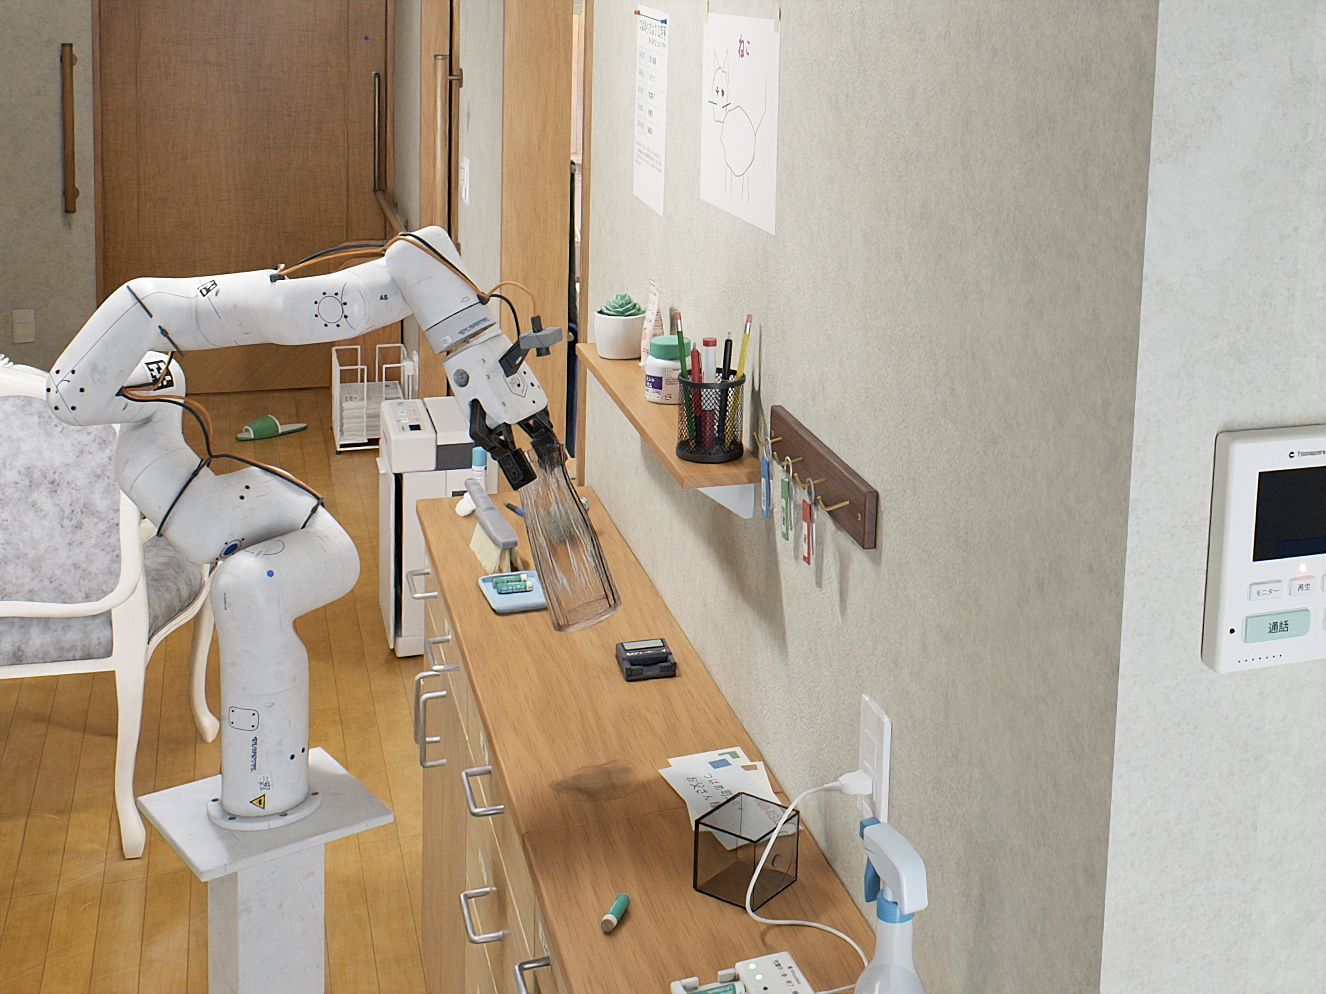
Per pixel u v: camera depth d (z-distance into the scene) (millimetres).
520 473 1962
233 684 2009
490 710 2210
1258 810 1346
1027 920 1425
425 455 4342
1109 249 1284
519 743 2125
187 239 6588
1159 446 1263
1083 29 1321
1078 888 1338
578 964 1679
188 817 2036
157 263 6556
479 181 4493
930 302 1612
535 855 1872
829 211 1881
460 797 2556
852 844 1826
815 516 1838
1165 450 1265
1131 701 1283
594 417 3099
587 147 3108
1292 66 1266
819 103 1910
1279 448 1274
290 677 2029
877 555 1749
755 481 2091
